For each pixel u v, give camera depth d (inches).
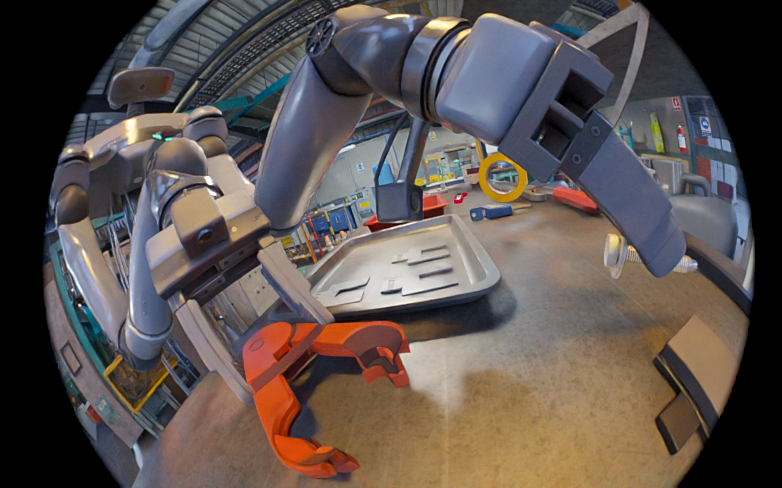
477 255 6.91
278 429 2.25
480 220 13.56
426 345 4.90
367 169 216.28
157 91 5.75
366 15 2.46
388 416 3.33
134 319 4.38
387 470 2.30
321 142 5.50
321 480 2.16
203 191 3.55
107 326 3.36
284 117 4.60
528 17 14.54
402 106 3.87
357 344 4.11
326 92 4.22
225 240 4.16
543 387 2.81
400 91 3.36
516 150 2.08
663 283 2.82
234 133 143.24
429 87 2.88
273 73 111.71
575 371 2.74
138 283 4.24
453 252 9.56
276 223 8.63
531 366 3.33
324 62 3.31
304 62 3.34
